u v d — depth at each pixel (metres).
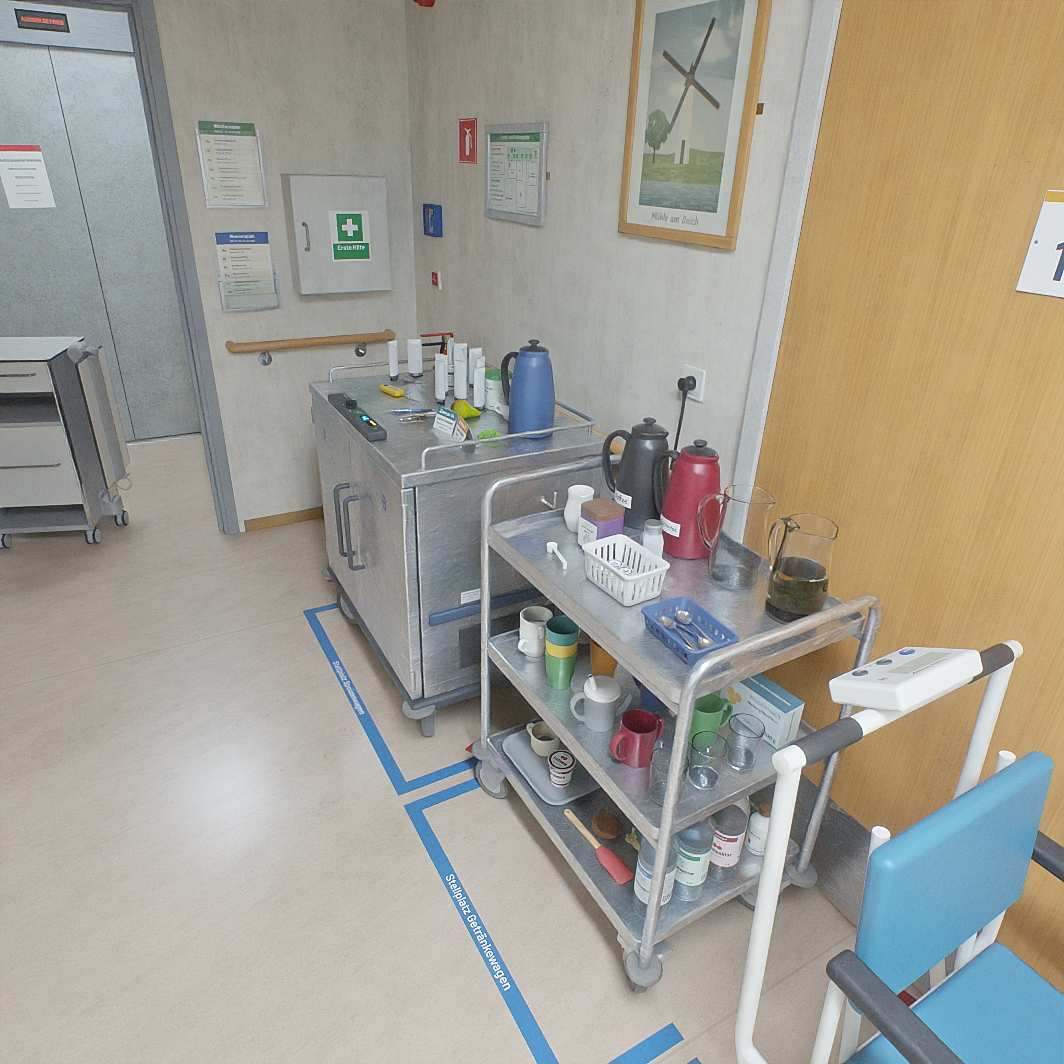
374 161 3.188
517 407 2.031
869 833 1.703
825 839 1.831
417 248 3.390
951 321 1.306
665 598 1.506
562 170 2.276
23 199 3.871
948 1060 0.874
